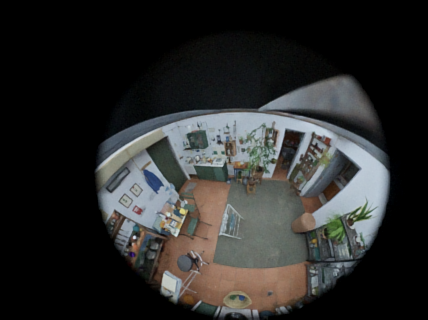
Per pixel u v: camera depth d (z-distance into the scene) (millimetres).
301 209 2161
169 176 2180
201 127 2003
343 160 1249
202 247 1396
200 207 2260
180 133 2245
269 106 337
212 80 86
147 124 214
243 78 89
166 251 1051
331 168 1475
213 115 1876
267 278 872
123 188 617
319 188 2079
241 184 3037
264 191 2790
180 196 2396
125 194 643
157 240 1034
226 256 1299
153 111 139
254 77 83
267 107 386
